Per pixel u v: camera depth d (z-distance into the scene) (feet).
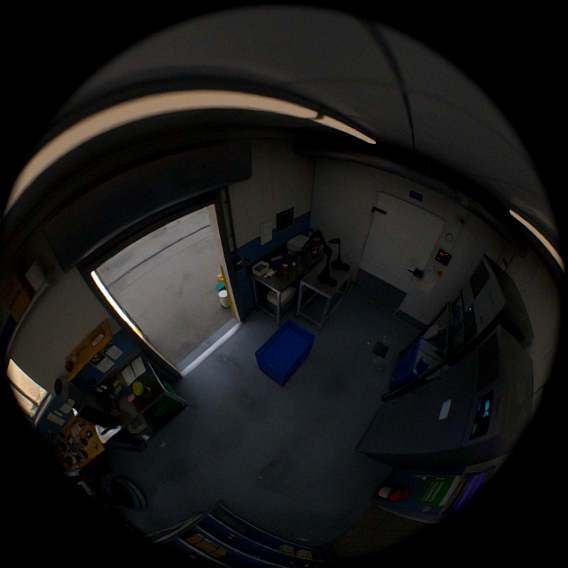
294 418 6.114
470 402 1.434
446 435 1.463
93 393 2.976
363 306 10.366
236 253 6.815
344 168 7.205
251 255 7.864
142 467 3.283
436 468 1.646
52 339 1.797
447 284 6.525
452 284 6.295
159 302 10.386
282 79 0.859
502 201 1.833
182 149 3.307
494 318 1.924
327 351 8.358
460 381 2.149
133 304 10.143
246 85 0.892
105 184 1.739
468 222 4.362
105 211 2.006
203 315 9.812
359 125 2.720
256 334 9.056
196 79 0.580
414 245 6.818
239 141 4.422
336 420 5.941
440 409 2.253
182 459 4.278
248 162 4.088
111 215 2.154
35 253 1.022
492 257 3.924
